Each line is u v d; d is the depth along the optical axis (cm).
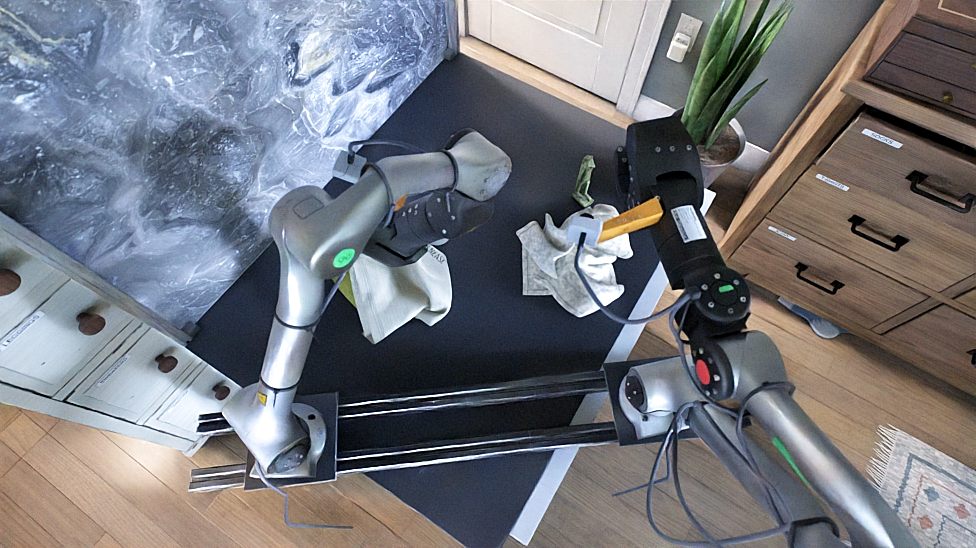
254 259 99.2
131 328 104.6
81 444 155.6
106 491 150.3
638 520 148.7
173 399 126.4
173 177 74.9
